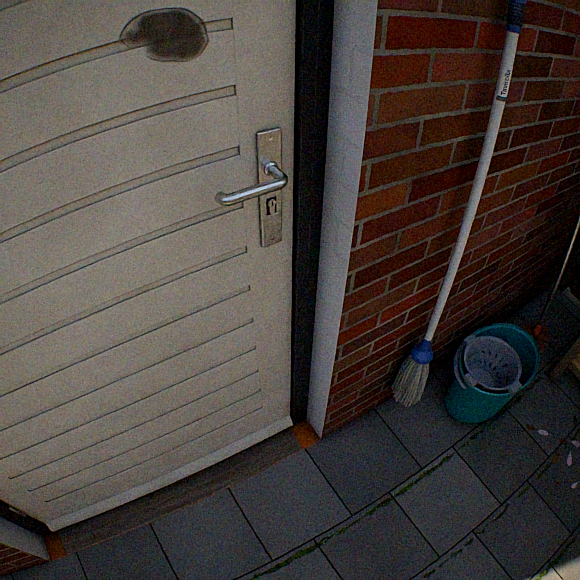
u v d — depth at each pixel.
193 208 0.674
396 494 1.281
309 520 1.226
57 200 0.526
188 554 1.128
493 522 1.183
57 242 0.568
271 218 0.773
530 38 0.641
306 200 0.778
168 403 0.996
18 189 0.478
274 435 1.433
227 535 1.182
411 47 0.535
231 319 0.915
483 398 1.292
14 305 0.585
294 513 1.242
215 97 0.564
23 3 0.324
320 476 1.334
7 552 0.866
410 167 0.719
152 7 0.419
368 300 0.948
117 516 1.189
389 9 0.471
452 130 0.711
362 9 0.485
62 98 0.437
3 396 0.681
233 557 1.131
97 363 0.776
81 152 0.502
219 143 0.618
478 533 1.161
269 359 1.106
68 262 0.601
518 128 0.826
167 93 0.516
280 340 1.074
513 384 1.242
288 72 0.591
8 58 0.359
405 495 1.278
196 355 0.931
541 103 0.811
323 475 1.336
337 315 0.943
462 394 1.355
